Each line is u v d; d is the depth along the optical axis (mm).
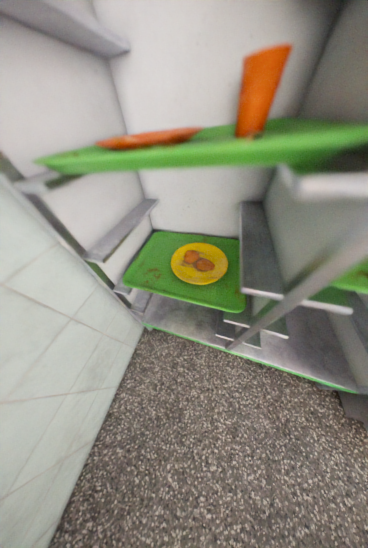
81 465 567
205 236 620
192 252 559
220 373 743
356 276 234
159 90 348
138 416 664
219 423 623
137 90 360
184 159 153
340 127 143
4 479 318
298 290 200
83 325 457
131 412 675
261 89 219
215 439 594
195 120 369
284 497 491
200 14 260
